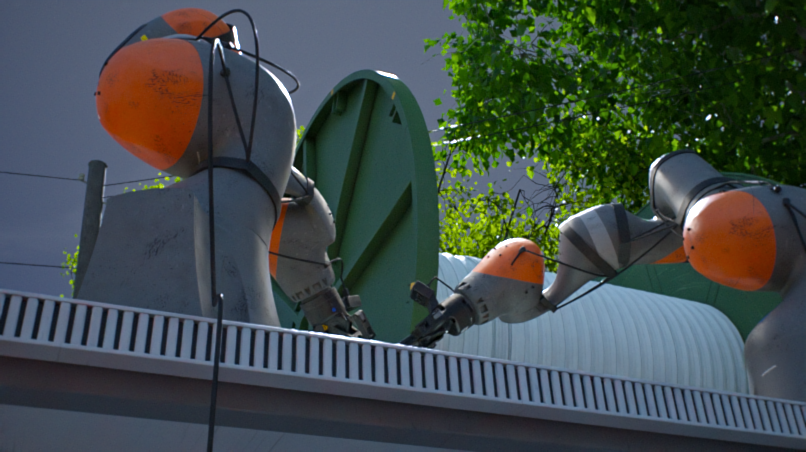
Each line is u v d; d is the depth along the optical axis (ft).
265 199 3.350
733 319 14.758
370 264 11.533
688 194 5.427
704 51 34.386
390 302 10.645
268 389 2.639
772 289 4.602
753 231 4.447
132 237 2.837
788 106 36.428
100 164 39.852
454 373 2.766
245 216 3.204
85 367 2.461
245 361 2.513
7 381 2.361
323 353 2.629
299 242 5.374
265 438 3.187
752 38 32.478
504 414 2.871
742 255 4.462
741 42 33.571
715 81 34.068
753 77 31.952
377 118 12.424
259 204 3.304
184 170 3.535
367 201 12.124
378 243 11.240
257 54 3.394
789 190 4.586
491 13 40.292
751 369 4.299
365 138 12.728
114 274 2.768
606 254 5.895
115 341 2.406
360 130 12.680
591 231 5.905
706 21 31.313
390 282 10.771
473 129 49.160
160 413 2.564
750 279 4.521
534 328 12.749
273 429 2.710
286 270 5.413
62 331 2.354
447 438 2.844
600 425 2.995
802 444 3.253
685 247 4.762
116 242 2.833
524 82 44.960
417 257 9.612
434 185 10.134
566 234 5.974
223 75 3.447
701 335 14.114
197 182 3.215
